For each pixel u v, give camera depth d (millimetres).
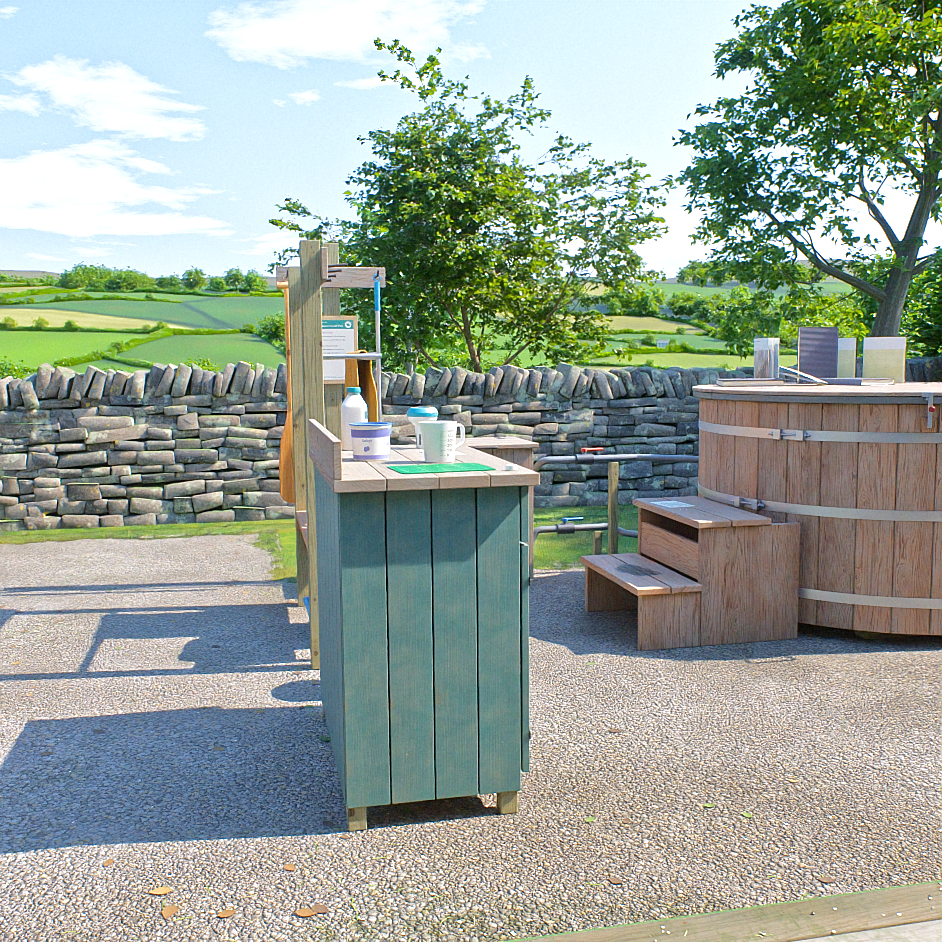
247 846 2332
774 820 2435
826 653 3802
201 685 3501
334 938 1956
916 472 3781
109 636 4144
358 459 2707
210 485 7078
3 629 4271
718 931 1965
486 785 2456
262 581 5156
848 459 3865
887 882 2143
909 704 3236
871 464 3829
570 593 4821
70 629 4259
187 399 7072
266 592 4899
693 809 2499
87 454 6907
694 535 4530
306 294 3516
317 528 3076
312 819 2466
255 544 6164
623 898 2090
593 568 4295
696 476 7891
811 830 2382
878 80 22233
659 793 2593
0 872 2224
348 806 2385
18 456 6811
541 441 7633
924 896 2084
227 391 7231
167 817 2485
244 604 4669
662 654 3811
